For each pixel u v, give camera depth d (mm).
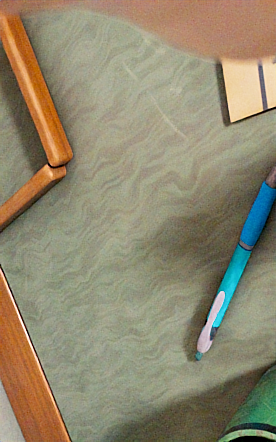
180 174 345
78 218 413
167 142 344
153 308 392
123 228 388
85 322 443
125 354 424
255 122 305
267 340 340
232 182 324
